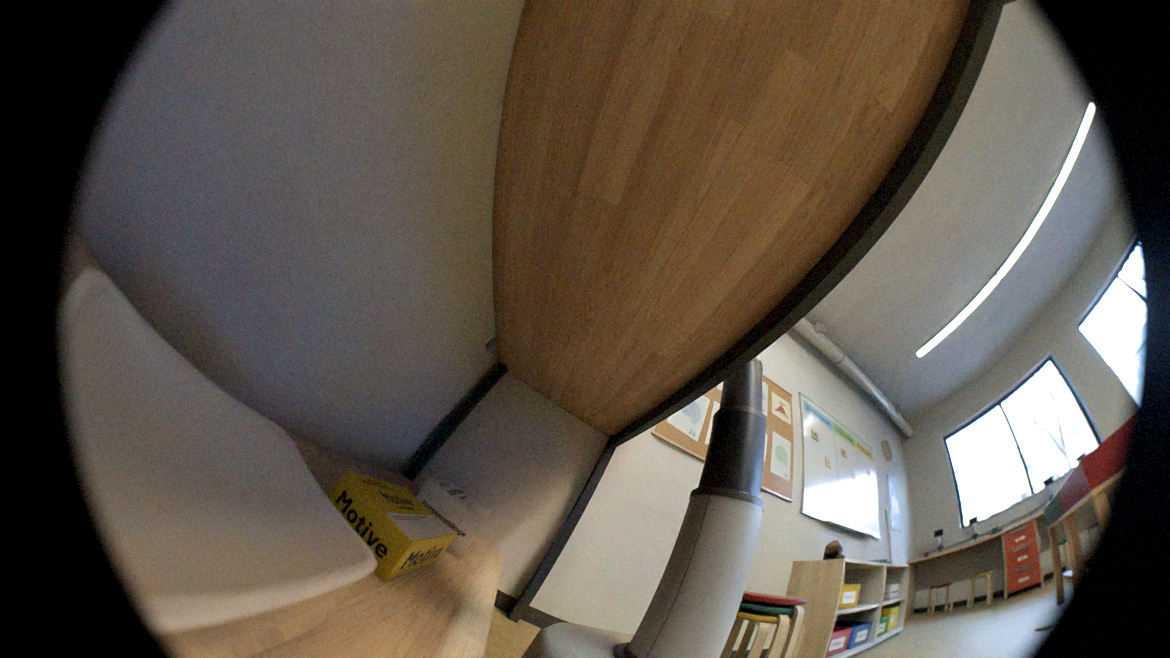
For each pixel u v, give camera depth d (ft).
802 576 2.033
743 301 1.291
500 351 3.236
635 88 0.835
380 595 0.339
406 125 0.726
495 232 1.851
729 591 0.668
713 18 0.464
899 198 0.452
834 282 0.824
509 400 3.320
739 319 1.373
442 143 0.978
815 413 5.025
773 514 3.086
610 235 1.435
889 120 0.354
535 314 2.297
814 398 5.524
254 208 0.276
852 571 1.967
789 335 7.209
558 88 0.951
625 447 3.383
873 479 4.013
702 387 1.655
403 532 0.617
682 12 0.491
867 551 2.444
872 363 6.332
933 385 4.617
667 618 0.642
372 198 0.808
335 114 0.395
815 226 0.853
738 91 0.663
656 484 3.120
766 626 0.879
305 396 0.792
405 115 0.684
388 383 1.532
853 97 0.403
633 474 3.143
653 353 1.903
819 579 1.716
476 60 0.745
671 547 2.529
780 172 0.803
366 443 1.449
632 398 2.450
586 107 0.983
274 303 0.507
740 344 1.410
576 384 2.794
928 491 3.182
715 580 0.726
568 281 1.835
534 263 1.876
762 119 0.696
